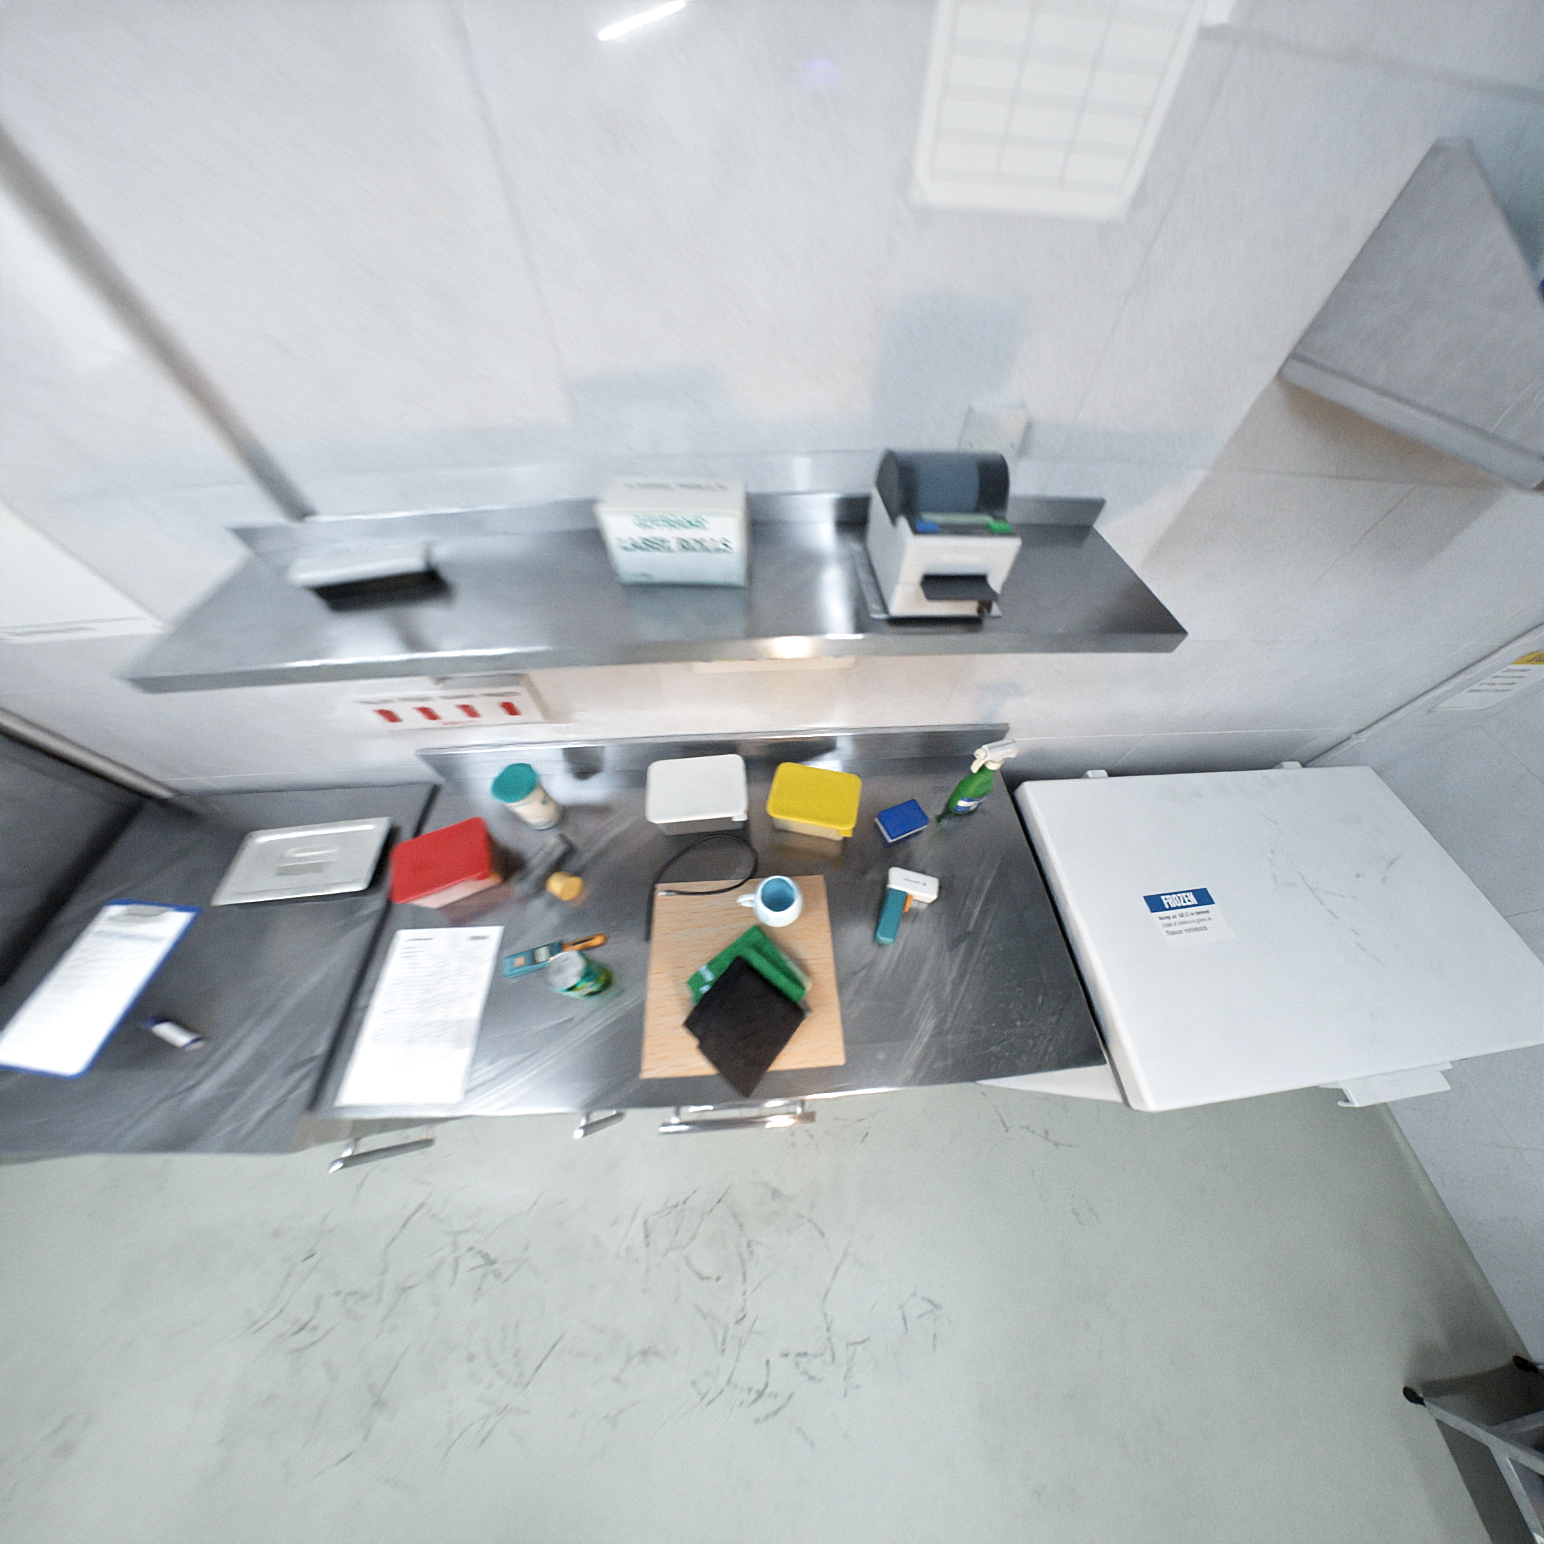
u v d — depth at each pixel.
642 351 0.426
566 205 0.339
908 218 0.358
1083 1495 0.927
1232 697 0.966
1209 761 1.211
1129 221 0.360
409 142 0.302
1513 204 0.342
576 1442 0.973
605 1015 0.751
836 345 0.432
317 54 0.265
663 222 0.352
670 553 0.463
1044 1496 0.928
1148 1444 0.970
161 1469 0.905
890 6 0.268
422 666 0.440
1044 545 0.562
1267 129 0.314
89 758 0.849
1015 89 0.299
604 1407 1.008
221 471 0.473
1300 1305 1.101
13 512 0.476
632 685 0.831
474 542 0.548
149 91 0.266
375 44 0.265
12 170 0.283
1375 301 0.367
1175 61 0.287
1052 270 0.388
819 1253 1.183
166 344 0.379
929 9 0.270
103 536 0.515
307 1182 1.229
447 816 0.958
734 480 0.460
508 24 0.265
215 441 0.431
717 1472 0.952
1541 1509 0.770
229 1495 0.892
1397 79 0.289
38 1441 0.911
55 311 0.349
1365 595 0.732
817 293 0.398
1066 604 0.490
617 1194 1.248
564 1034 0.733
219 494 0.493
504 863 0.900
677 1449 0.971
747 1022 0.699
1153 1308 1.109
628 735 0.955
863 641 0.457
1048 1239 1.196
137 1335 1.027
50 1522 0.845
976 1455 0.968
